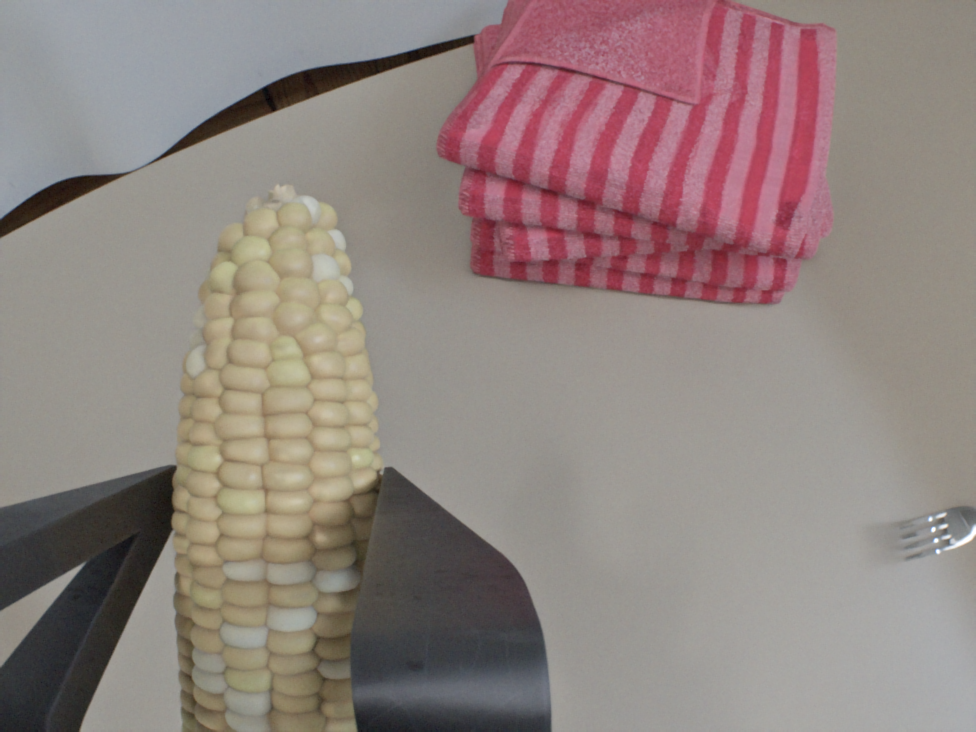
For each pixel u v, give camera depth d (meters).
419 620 0.072
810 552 0.383
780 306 0.441
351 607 0.127
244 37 0.490
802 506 0.393
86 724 0.368
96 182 0.627
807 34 0.408
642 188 0.353
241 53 0.501
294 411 0.124
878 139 0.488
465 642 0.068
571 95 0.392
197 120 0.527
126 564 0.123
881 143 0.487
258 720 0.120
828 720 0.345
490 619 0.072
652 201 0.352
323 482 0.125
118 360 0.458
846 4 0.548
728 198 0.347
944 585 0.366
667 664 0.367
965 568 0.368
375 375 0.442
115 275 0.484
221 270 0.129
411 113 0.518
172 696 0.375
